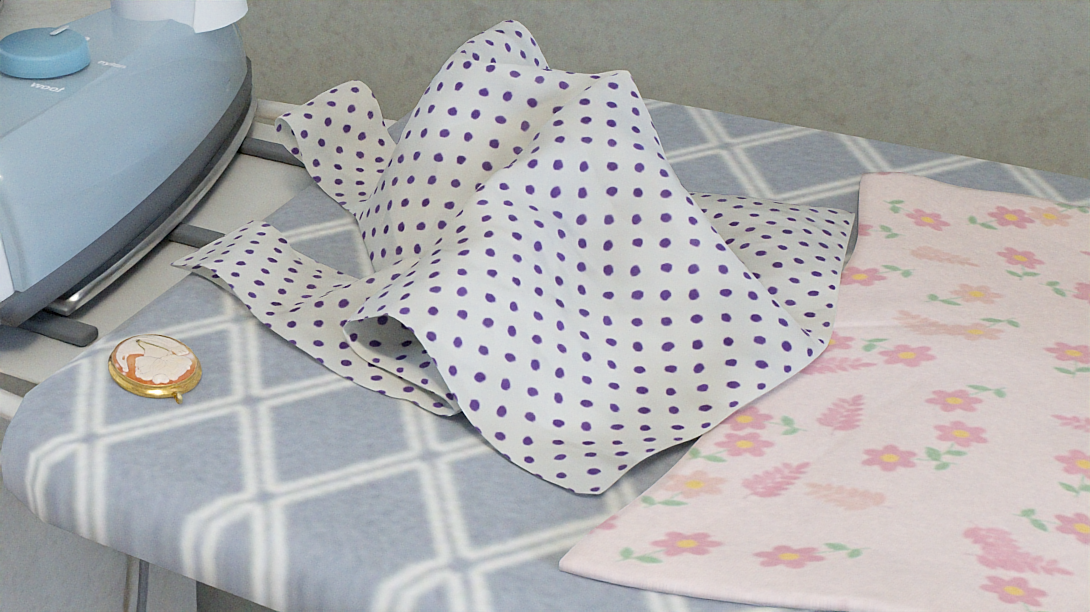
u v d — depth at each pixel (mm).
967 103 886
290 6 1096
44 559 1151
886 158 786
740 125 826
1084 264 687
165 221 794
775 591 519
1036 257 693
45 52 762
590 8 982
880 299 667
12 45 772
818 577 524
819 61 920
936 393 612
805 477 572
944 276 682
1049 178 760
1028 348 633
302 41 1101
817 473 574
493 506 572
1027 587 518
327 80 1103
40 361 718
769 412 603
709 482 569
